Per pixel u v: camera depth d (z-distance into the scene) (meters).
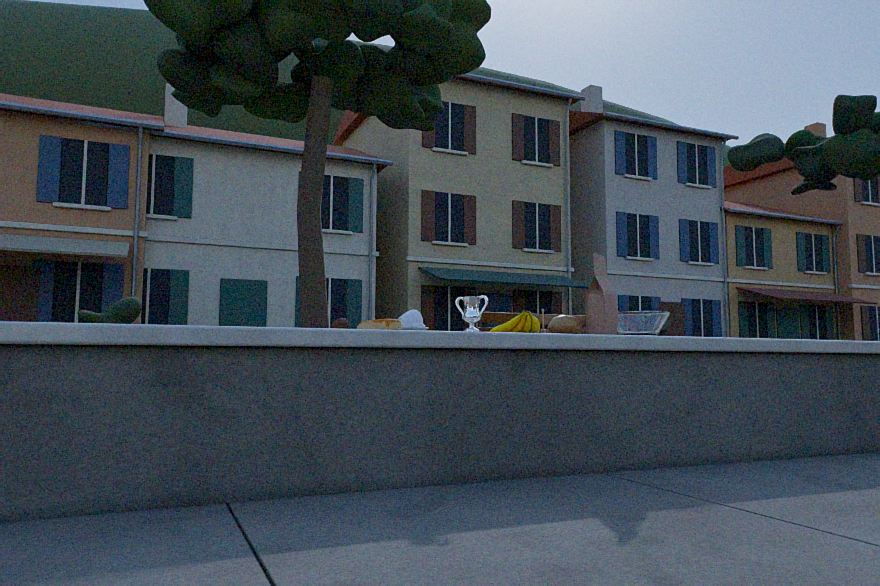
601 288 2.630
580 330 2.606
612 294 2.676
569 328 2.576
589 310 2.643
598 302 2.620
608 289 2.662
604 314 2.607
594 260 2.652
